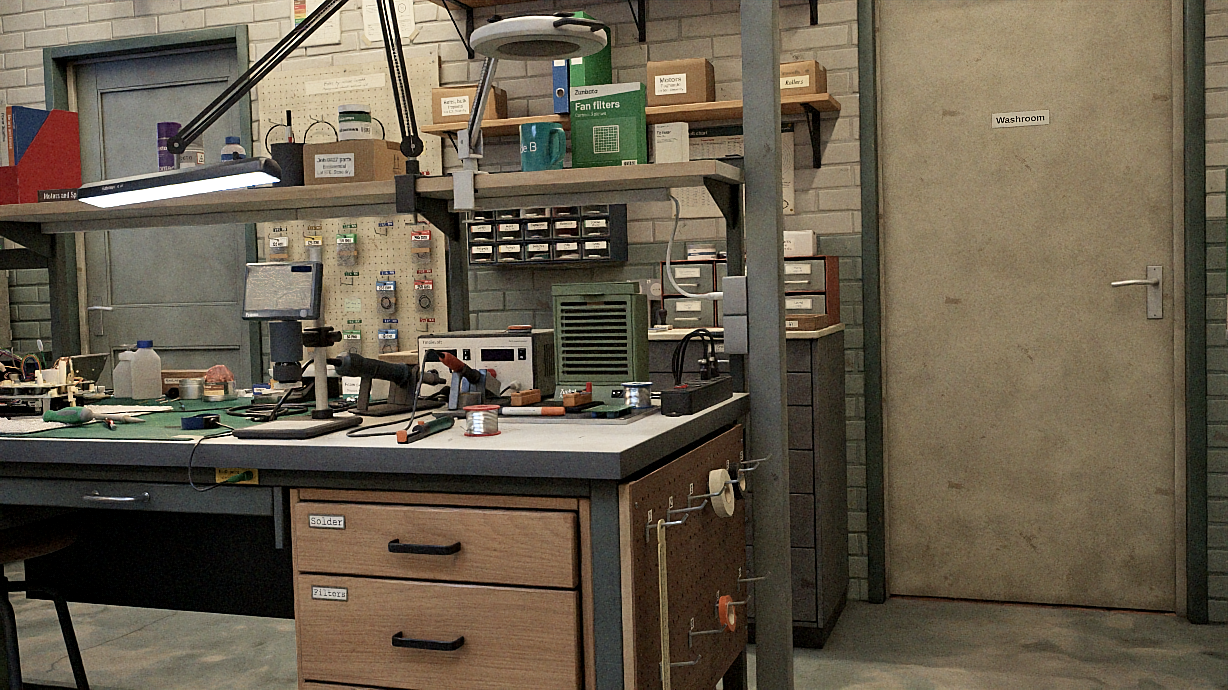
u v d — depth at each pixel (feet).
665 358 11.180
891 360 12.530
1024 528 12.176
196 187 6.628
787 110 12.142
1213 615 11.376
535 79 13.406
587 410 5.922
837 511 11.714
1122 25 11.616
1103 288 11.802
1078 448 11.961
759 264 6.971
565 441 5.254
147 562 8.642
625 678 5.025
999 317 12.145
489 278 13.729
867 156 12.181
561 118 12.445
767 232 6.945
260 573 8.318
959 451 12.349
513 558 5.159
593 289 6.610
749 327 7.011
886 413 12.510
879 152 12.385
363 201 7.750
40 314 15.970
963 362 12.287
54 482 6.025
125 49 15.223
